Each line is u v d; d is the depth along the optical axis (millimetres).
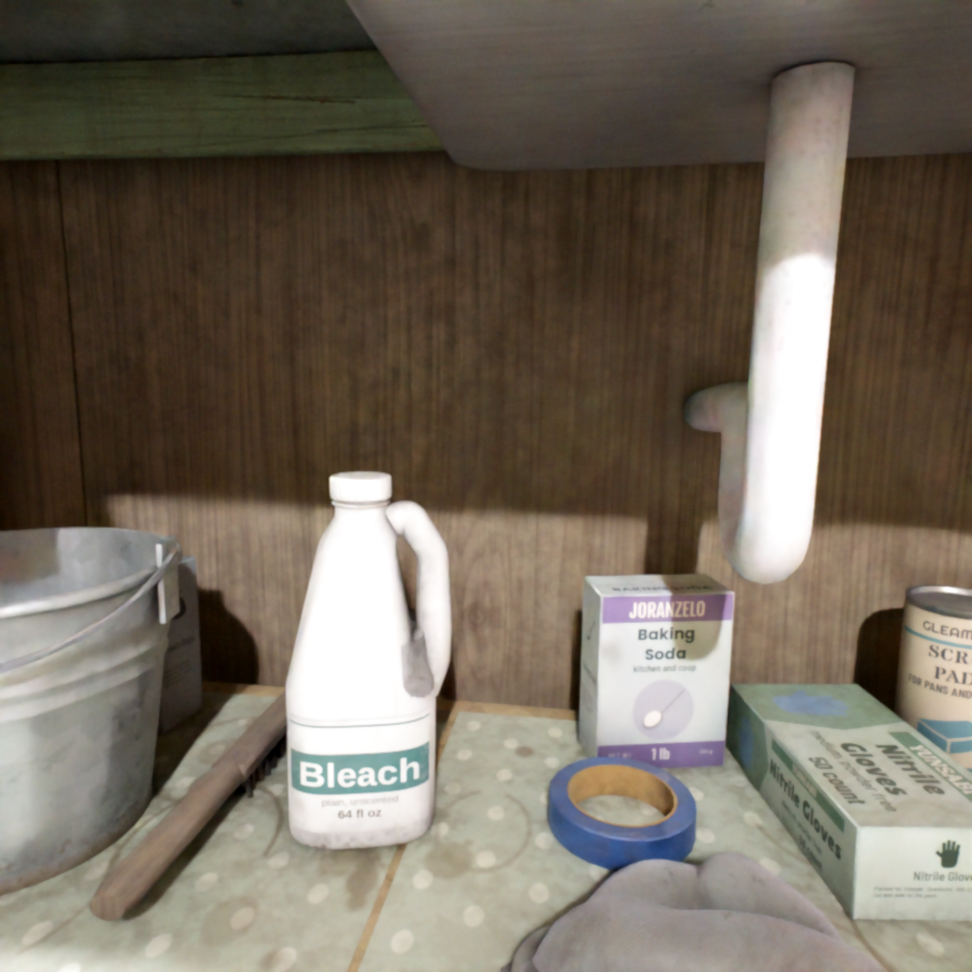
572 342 694
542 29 323
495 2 301
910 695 591
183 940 427
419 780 505
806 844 504
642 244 672
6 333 782
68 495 800
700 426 624
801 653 706
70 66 696
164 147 693
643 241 671
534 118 435
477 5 303
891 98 404
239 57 671
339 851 503
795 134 363
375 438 738
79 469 794
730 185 653
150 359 762
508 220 687
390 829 502
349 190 705
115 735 495
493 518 732
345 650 486
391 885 471
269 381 746
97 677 470
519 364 705
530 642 746
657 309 678
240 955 416
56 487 801
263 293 733
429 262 704
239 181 720
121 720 497
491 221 689
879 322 652
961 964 420
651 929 367
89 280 759
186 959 414
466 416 721
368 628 489
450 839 517
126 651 487
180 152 694
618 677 593
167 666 659
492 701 762
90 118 700
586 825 495
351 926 437
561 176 674
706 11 307
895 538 677
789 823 528
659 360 685
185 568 673
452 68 365
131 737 509
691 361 681
